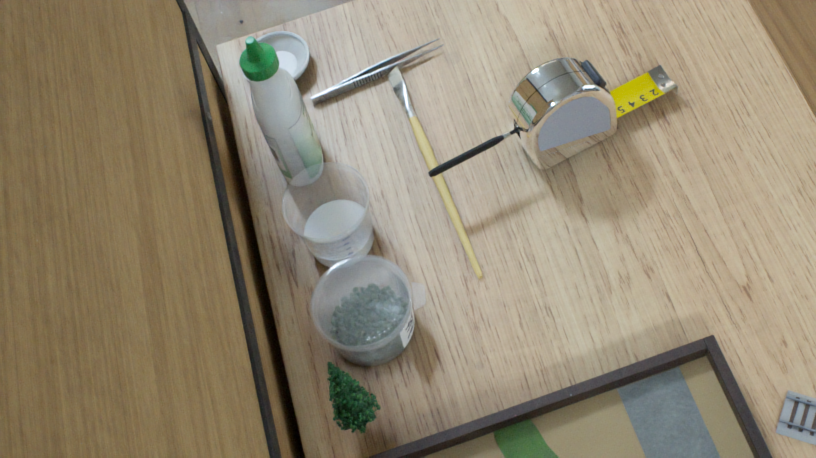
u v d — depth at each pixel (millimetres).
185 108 809
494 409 787
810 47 1800
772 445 738
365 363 815
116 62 629
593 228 845
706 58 905
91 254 470
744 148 857
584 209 855
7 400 336
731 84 888
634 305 808
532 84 829
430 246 863
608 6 950
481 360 808
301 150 871
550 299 822
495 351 809
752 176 843
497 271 842
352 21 992
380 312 832
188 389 564
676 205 843
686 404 738
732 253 814
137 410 466
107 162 543
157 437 483
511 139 899
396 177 900
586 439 739
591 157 877
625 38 930
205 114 873
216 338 671
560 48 936
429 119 923
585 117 845
